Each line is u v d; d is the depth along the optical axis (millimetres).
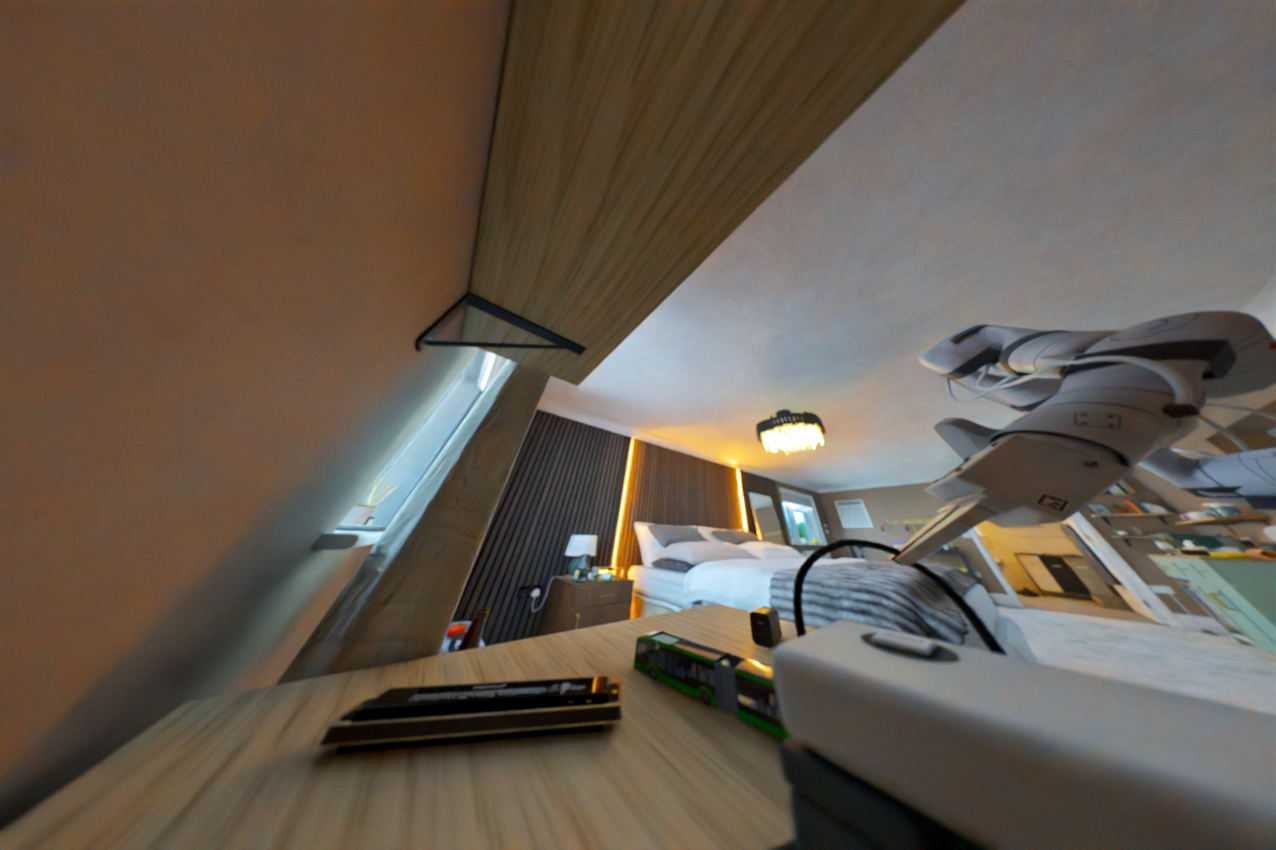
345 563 510
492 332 404
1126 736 70
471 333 407
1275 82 668
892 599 903
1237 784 56
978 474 210
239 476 154
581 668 254
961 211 944
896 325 1441
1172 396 194
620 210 248
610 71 174
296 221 110
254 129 84
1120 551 3030
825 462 3913
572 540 1887
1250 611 1823
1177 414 188
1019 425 230
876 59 167
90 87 58
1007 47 633
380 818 116
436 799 125
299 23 81
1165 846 54
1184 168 822
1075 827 61
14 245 59
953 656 116
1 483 75
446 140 164
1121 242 1023
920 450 3301
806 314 1390
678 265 296
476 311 366
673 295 1306
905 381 1928
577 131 200
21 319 65
